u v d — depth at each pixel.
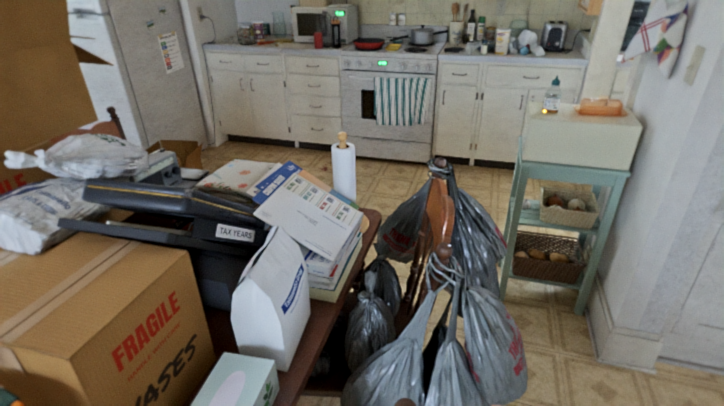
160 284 0.788
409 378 1.051
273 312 0.883
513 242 2.033
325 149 3.977
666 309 1.705
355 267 1.292
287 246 0.987
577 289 2.100
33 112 1.228
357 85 3.446
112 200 0.875
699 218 1.507
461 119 3.403
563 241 2.262
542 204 1.985
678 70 1.526
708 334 1.772
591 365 1.871
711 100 1.332
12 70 1.164
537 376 1.823
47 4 1.197
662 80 1.652
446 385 1.005
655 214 1.547
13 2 1.113
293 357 1.004
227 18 4.014
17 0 1.121
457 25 3.496
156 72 3.320
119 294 0.742
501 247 1.590
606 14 2.779
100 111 3.214
